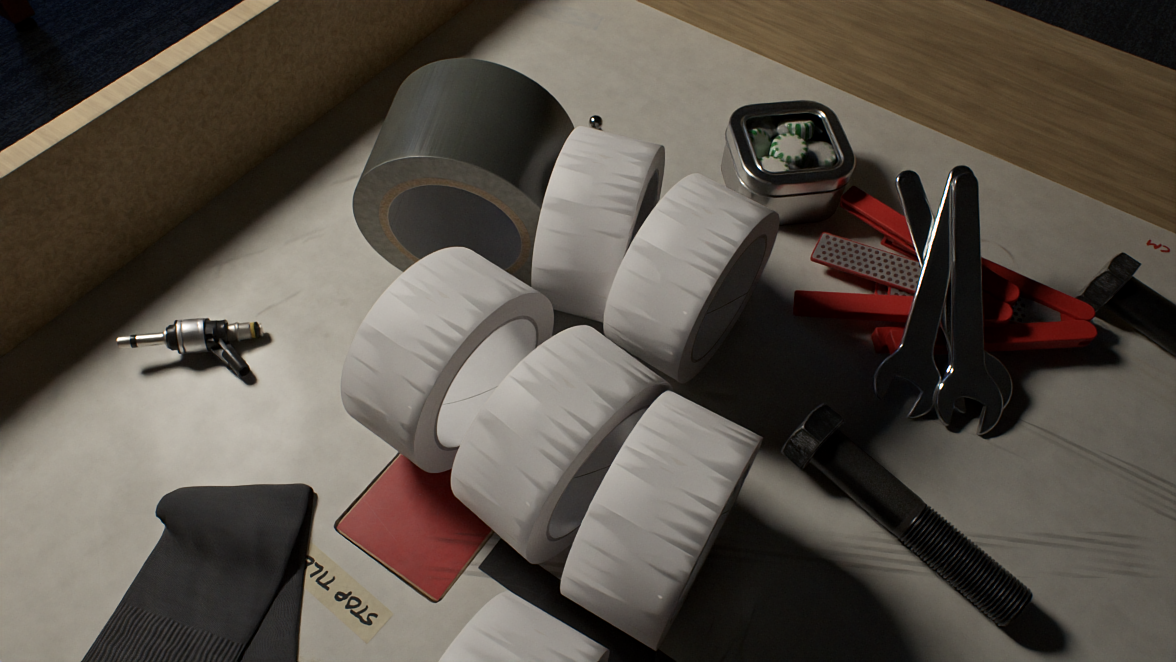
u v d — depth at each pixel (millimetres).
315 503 432
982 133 587
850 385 483
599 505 331
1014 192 574
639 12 674
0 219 434
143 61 1398
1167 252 548
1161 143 522
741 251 411
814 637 403
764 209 426
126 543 417
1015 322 493
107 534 420
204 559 406
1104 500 448
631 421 418
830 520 436
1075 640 406
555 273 435
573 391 351
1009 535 435
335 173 563
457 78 447
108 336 485
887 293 513
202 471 440
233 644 387
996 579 398
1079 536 436
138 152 483
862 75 609
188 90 491
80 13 1462
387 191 440
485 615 311
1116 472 458
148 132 482
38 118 1314
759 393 478
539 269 436
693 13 658
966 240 471
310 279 513
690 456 337
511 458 347
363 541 422
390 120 451
